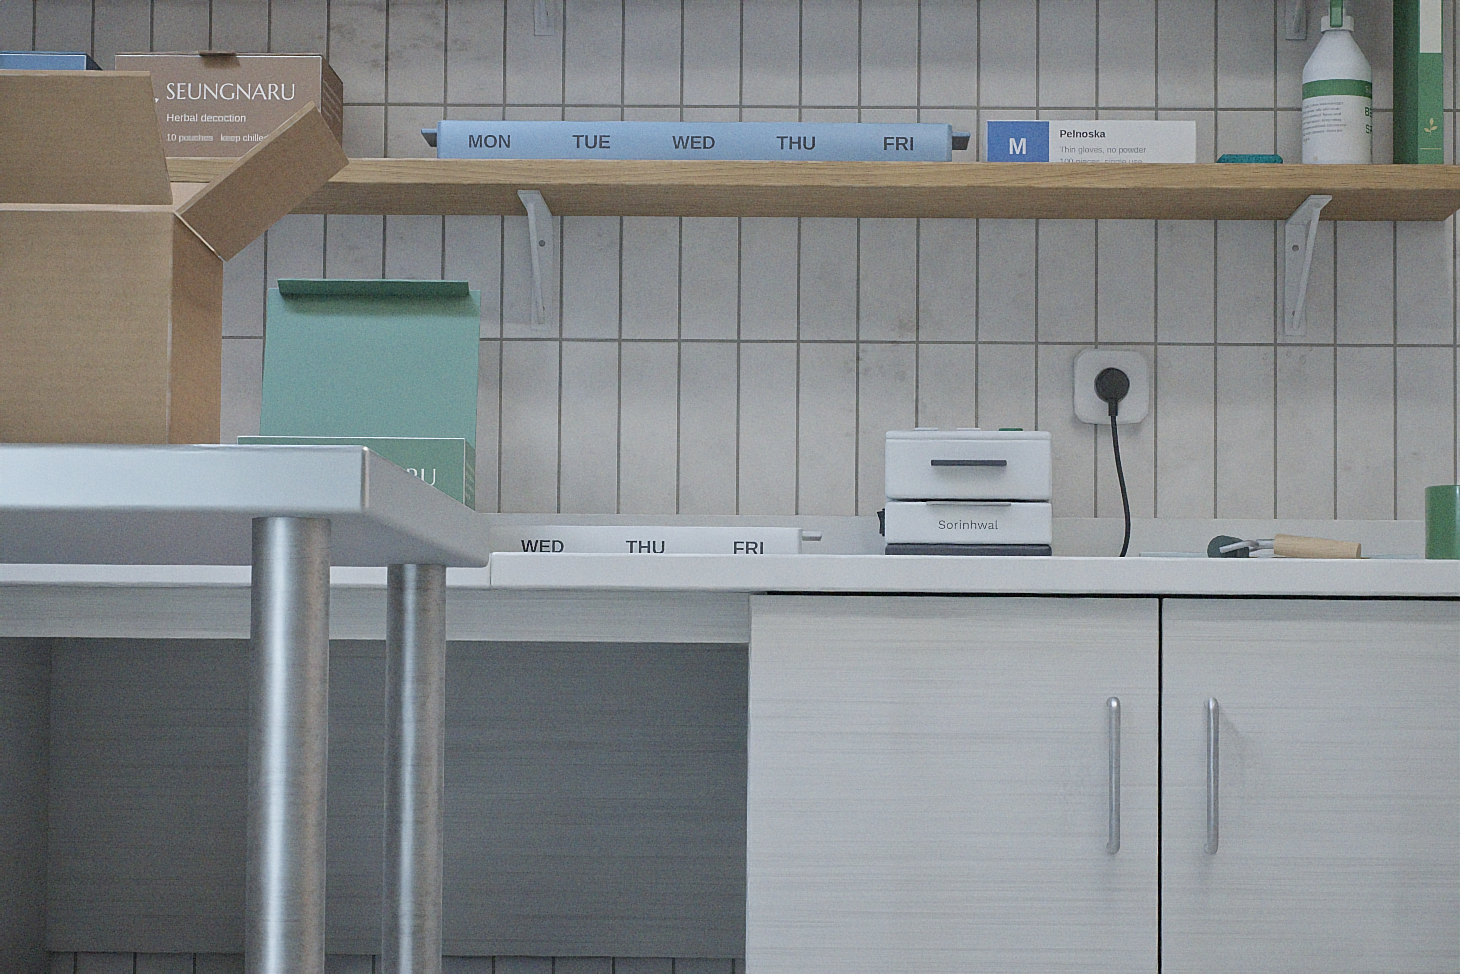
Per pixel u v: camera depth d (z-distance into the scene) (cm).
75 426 200.6
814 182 401.6
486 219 428.3
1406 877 360.4
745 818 420.7
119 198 200.6
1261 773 361.2
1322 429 425.0
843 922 361.2
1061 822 361.3
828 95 428.3
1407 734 361.2
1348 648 361.7
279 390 392.1
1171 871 360.8
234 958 424.0
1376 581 360.1
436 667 249.5
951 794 361.7
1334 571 360.2
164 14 430.4
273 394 391.9
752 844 361.8
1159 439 425.3
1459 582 359.9
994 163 401.4
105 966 424.2
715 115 428.5
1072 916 360.8
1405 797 360.8
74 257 201.1
